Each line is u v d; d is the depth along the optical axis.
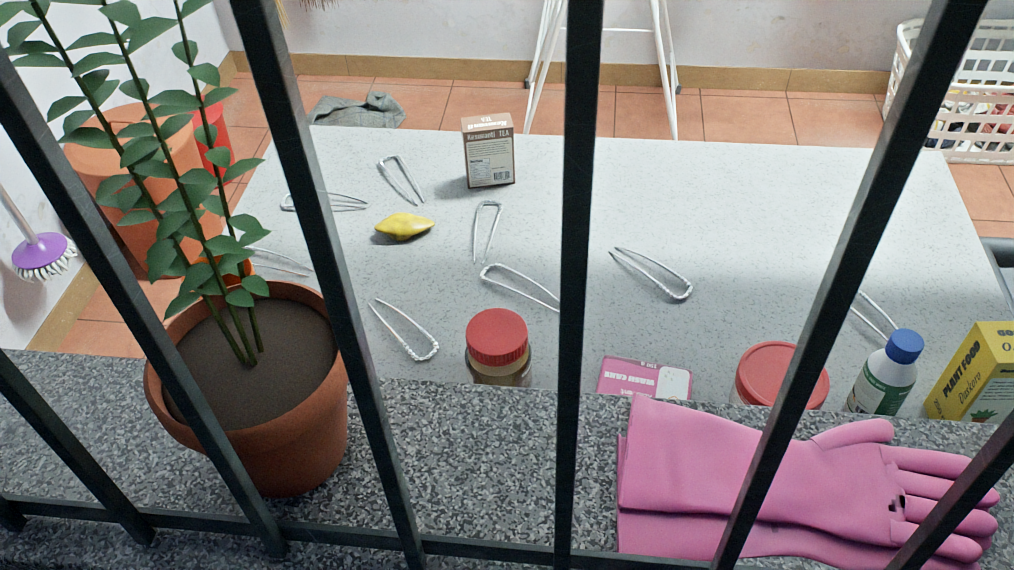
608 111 2.681
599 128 2.616
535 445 0.670
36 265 1.760
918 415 0.827
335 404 0.569
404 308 0.957
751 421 0.679
